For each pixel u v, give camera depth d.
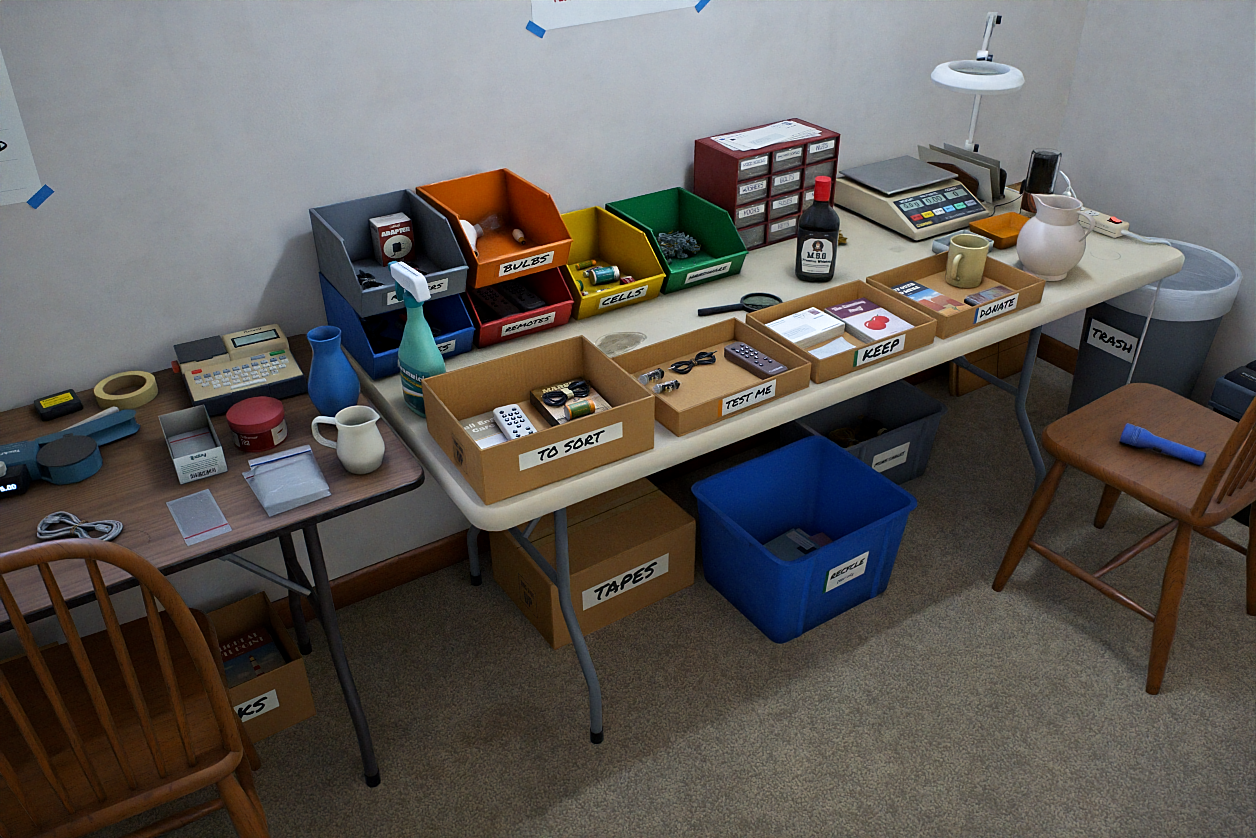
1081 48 3.065
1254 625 2.435
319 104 1.954
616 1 2.188
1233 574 2.587
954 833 1.970
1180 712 2.217
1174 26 2.816
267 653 2.262
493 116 2.157
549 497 1.658
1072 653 2.364
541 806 2.031
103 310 1.910
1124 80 2.982
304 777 2.092
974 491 2.884
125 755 1.480
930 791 2.053
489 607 2.509
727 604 2.510
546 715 2.222
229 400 1.852
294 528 1.603
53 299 1.855
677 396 1.894
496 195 2.205
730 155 2.325
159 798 1.529
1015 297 2.151
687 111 2.415
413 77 2.028
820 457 2.645
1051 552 2.396
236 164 1.921
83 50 1.708
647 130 2.379
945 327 2.062
